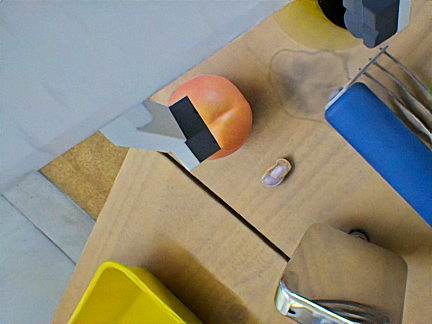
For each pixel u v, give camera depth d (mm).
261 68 353
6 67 72
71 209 1936
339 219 372
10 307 1490
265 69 352
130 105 92
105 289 515
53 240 1768
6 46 69
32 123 83
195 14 82
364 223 362
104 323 596
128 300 563
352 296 280
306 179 373
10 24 67
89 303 527
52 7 68
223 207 433
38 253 1701
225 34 89
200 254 475
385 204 347
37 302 1552
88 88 83
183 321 445
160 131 116
